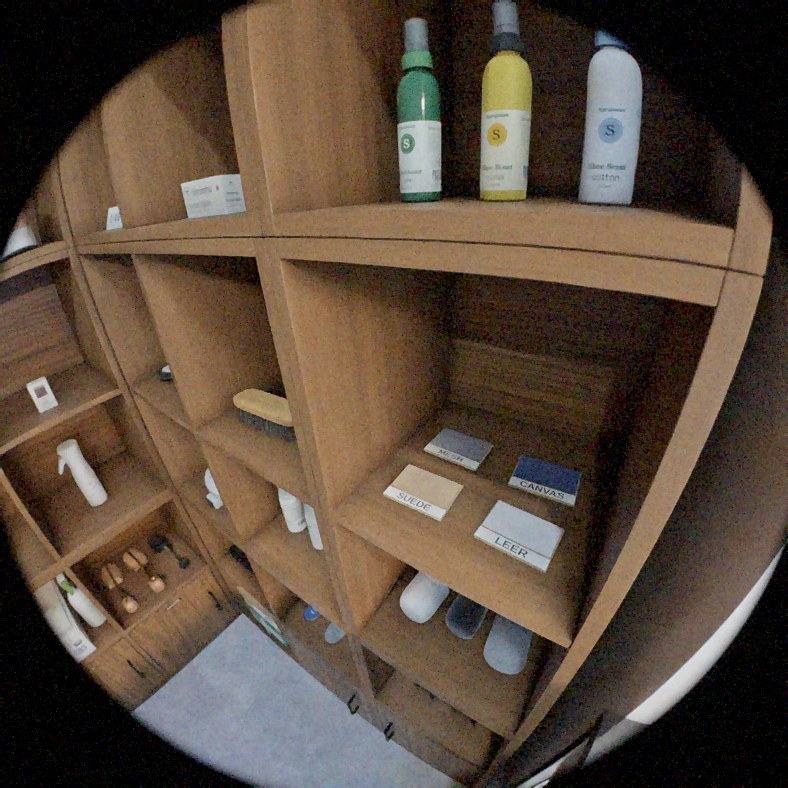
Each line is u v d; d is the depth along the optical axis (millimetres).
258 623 1325
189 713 1035
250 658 1222
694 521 352
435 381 640
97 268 715
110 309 760
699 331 183
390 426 550
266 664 1205
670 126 343
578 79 374
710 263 147
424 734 757
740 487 257
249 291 688
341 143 334
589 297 485
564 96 392
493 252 206
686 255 152
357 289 410
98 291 729
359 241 258
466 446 573
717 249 143
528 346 570
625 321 471
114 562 1180
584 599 353
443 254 225
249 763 910
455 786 856
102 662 897
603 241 171
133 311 804
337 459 460
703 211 247
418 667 591
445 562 405
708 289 152
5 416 742
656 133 356
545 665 544
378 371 486
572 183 435
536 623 337
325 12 270
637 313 457
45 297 878
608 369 512
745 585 187
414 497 487
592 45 343
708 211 221
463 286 589
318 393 400
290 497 809
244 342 708
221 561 1196
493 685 556
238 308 678
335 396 426
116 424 1091
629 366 492
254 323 716
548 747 597
